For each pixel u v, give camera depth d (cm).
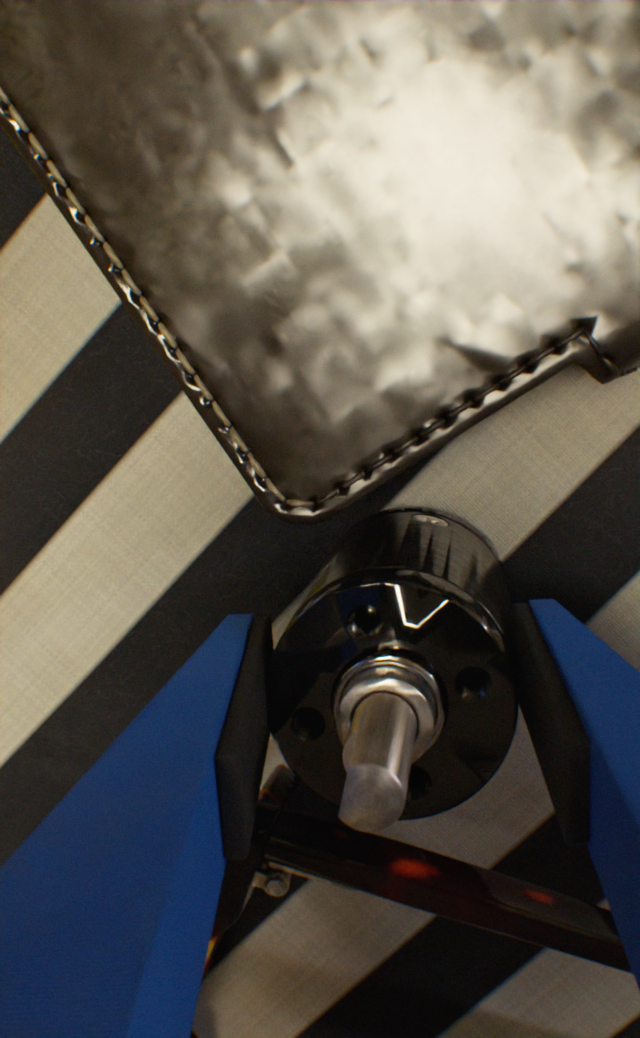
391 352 10.6
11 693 15.2
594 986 14.9
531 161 10.1
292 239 10.5
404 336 10.5
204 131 10.4
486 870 11.4
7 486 14.5
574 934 10.9
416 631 10.3
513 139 10.0
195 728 8.8
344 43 10.1
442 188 10.2
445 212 10.2
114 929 6.2
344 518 14.0
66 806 7.6
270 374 10.8
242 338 10.7
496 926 10.9
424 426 10.7
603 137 9.9
